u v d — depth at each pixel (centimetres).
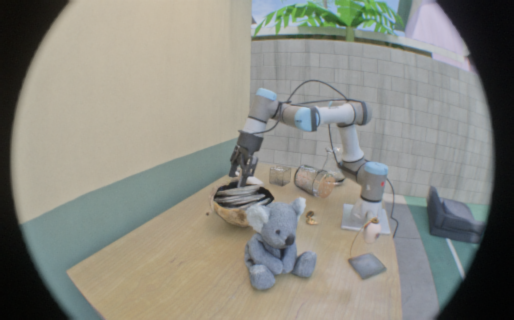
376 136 261.5
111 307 32.8
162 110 78.5
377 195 67.5
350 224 70.9
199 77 95.5
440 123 213.5
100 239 56.1
